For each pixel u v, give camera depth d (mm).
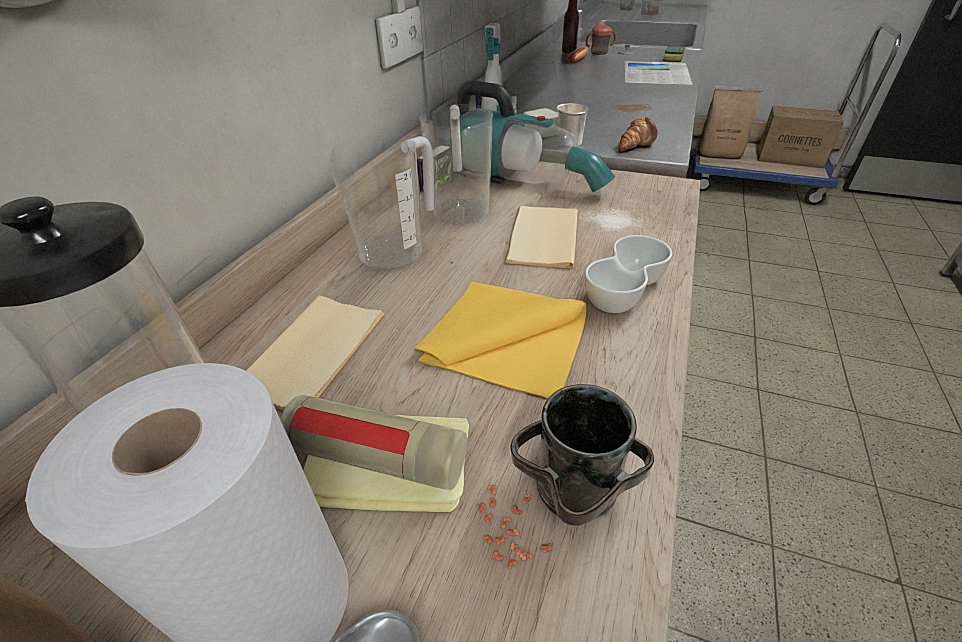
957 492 1433
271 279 782
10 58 447
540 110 1232
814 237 2542
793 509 1405
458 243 881
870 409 1674
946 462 1510
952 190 2743
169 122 600
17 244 332
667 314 713
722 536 1350
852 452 1545
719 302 2145
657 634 399
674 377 617
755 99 2741
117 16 522
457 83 1335
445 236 901
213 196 682
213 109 654
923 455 1531
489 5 1429
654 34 2461
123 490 254
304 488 337
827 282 2239
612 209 965
